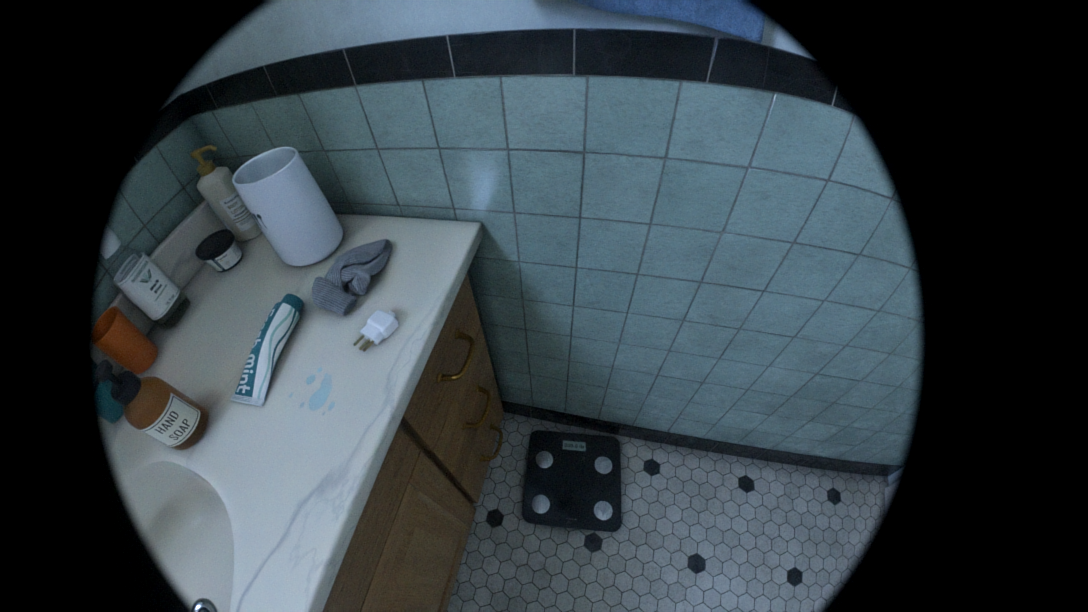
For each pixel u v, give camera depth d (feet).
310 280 1.899
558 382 3.364
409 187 1.971
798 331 2.075
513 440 4.093
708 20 0.965
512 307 2.620
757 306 2.008
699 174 1.504
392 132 1.713
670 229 1.773
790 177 1.382
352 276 1.735
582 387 3.324
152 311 1.675
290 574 1.078
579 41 1.204
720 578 3.075
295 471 1.288
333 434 1.363
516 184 1.793
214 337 1.737
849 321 1.879
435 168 1.830
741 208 1.569
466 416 2.649
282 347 1.601
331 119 1.719
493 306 2.667
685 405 3.122
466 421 2.667
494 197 1.890
